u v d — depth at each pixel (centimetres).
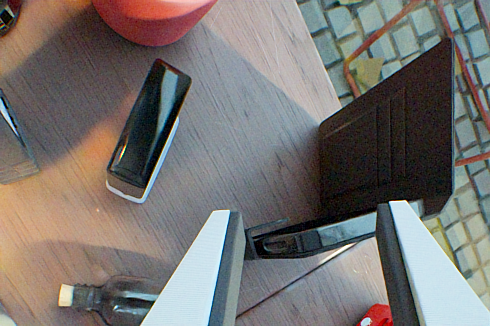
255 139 36.9
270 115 37.2
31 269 31.5
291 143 38.1
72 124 31.8
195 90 34.8
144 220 34.1
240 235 7.6
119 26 30.3
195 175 35.3
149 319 5.7
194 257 6.7
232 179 36.4
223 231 7.2
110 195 33.1
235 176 36.5
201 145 35.3
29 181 31.1
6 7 29.0
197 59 34.6
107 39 32.2
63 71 31.3
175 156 34.6
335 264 40.5
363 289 41.8
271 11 36.5
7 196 30.7
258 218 37.5
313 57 38.2
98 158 32.6
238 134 36.3
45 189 31.5
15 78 30.3
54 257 32.0
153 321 5.7
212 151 35.6
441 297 5.6
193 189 35.3
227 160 36.1
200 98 35.0
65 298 30.1
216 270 6.5
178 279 6.3
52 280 32.1
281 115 37.5
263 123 37.0
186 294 6.0
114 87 32.6
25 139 29.3
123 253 33.7
